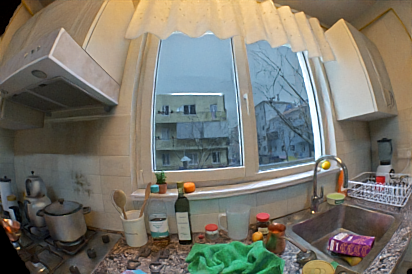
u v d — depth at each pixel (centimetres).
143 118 66.3
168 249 43.2
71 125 53.4
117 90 57.9
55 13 26.8
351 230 50.5
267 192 67.8
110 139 57.5
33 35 23.6
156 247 44.3
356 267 18.5
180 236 48.1
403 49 45.3
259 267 30.4
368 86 55.9
